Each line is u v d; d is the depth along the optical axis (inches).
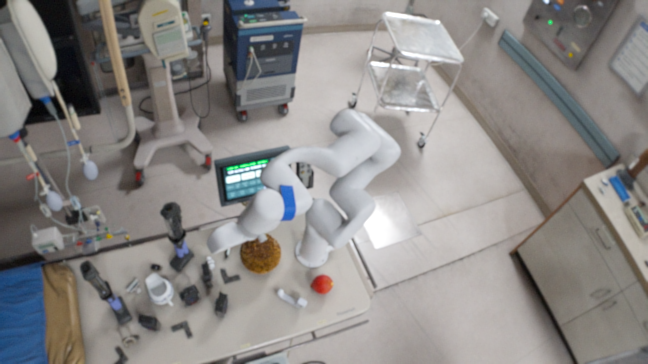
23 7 23.96
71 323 42.50
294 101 123.15
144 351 45.28
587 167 92.29
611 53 75.91
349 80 134.06
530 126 109.70
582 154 93.10
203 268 49.95
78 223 48.26
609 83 79.12
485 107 126.88
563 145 99.02
